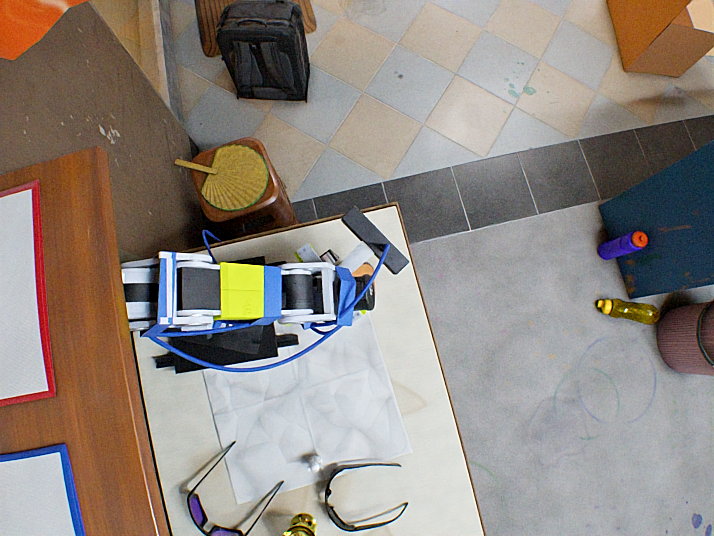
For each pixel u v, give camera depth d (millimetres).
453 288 1654
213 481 775
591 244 1692
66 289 342
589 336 1621
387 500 771
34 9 208
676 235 1323
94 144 860
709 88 1851
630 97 1828
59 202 357
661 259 1420
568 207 1721
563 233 1700
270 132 1775
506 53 1860
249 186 1282
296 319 546
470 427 1555
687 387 1581
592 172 1753
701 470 1515
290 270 559
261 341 799
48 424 320
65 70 783
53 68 738
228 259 856
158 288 467
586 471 1522
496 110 1803
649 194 1407
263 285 519
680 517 1480
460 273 1665
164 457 782
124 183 975
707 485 1502
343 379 812
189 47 1856
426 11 1900
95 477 313
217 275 479
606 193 1735
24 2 200
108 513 308
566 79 1839
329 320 592
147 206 1087
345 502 770
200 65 1837
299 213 1708
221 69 1833
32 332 332
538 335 1621
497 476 1520
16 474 309
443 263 1673
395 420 798
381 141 1770
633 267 1583
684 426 1551
